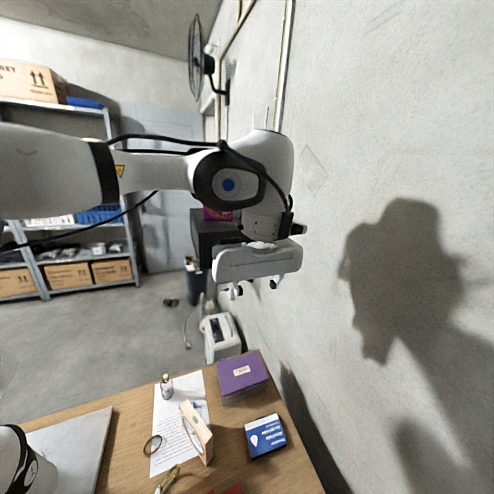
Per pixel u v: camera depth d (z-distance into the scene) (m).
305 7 0.568
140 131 2.116
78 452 0.520
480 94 0.267
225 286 1.864
